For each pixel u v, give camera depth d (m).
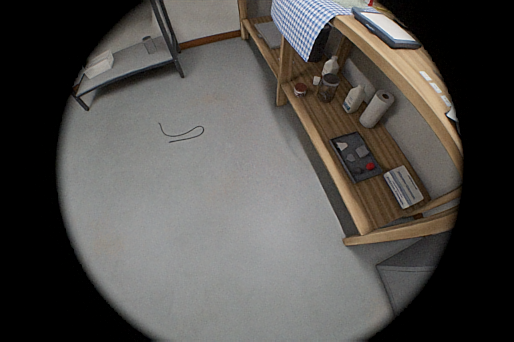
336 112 1.182
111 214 1.144
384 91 0.957
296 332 0.849
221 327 0.866
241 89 1.631
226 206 1.163
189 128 1.447
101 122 1.521
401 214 0.877
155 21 1.600
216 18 1.796
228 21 1.865
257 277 0.980
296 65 1.408
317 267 0.994
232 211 1.148
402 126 1.019
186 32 1.823
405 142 1.031
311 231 1.084
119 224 1.115
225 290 0.952
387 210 0.890
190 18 1.707
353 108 1.135
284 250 1.041
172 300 0.924
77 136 1.465
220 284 0.966
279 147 1.350
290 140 1.376
